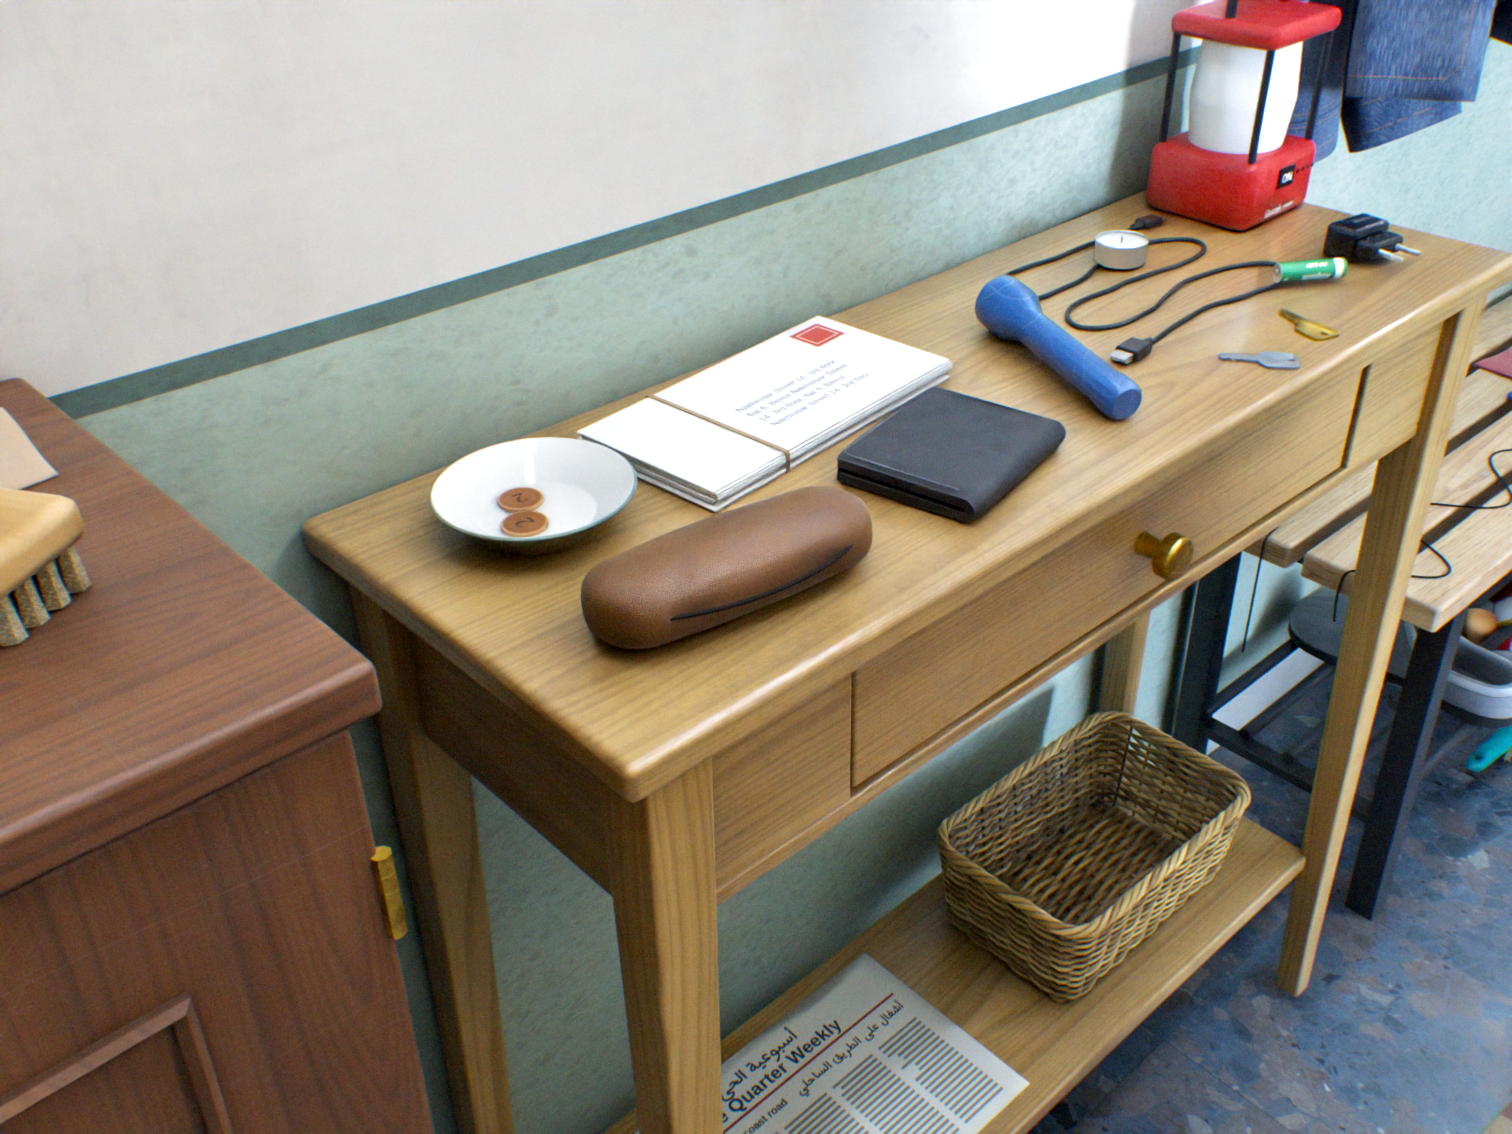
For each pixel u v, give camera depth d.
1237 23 1.088
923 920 1.360
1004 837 1.383
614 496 0.782
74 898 0.453
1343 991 1.532
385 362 0.797
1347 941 1.588
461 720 0.808
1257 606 1.788
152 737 0.455
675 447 0.835
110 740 0.454
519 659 0.686
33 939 0.449
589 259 0.866
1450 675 1.654
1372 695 1.312
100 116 0.655
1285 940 1.498
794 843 0.771
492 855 1.010
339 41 0.713
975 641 0.826
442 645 0.714
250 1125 0.541
